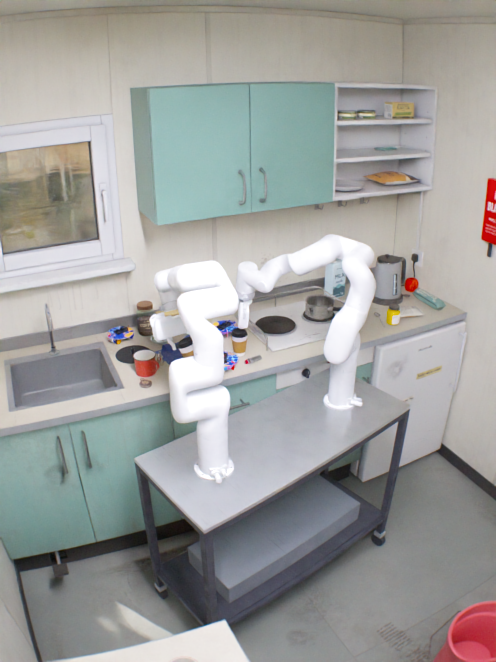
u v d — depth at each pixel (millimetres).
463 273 2487
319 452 1734
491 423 2418
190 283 1563
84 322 2395
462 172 2375
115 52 2053
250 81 2316
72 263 2276
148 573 2151
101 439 1953
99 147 2135
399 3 1900
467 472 2599
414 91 2529
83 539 2087
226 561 1861
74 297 2338
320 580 2081
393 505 2478
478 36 2078
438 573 2027
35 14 1857
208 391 1551
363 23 2426
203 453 1611
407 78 2584
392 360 2360
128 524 2150
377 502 2511
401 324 2418
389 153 2481
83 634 1809
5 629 1314
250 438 1822
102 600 1994
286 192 2240
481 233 2334
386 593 1969
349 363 1895
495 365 2361
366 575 2081
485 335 2403
